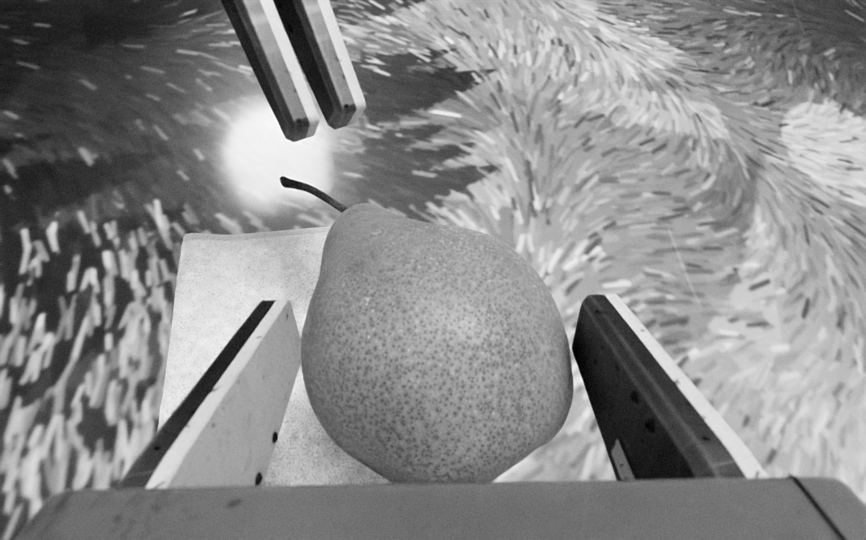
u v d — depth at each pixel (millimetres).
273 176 275
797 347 257
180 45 320
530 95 333
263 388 90
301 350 114
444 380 89
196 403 72
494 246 112
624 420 83
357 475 195
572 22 381
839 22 425
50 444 196
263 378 90
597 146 315
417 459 94
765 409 237
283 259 240
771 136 339
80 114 282
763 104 356
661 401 72
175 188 264
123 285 233
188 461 63
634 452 79
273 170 277
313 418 204
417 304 93
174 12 336
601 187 298
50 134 272
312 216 264
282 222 260
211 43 324
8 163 260
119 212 252
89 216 249
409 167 289
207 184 267
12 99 282
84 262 236
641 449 76
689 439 64
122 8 332
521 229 275
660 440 70
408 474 99
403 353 90
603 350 93
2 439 195
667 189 303
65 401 204
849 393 246
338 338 96
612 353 88
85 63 302
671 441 66
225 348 87
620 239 279
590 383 101
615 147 317
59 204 251
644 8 402
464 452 92
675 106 344
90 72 299
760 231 294
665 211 294
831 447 231
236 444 78
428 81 329
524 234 274
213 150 279
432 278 97
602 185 299
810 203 311
